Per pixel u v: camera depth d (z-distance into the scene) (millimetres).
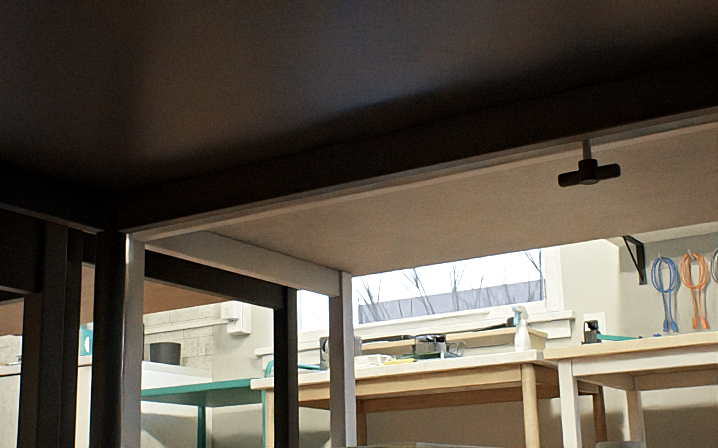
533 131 1028
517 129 1038
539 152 1153
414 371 3072
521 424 3595
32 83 971
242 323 4270
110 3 824
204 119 1070
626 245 3386
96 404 1250
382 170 1112
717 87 942
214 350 4352
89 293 1973
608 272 3538
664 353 2740
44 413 1306
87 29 867
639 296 3468
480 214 1543
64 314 1484
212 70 953
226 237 1631
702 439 3276
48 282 1343
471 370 3017
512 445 3597
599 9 855
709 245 3381
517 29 887
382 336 3906
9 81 965
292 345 1918
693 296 3352
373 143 1124
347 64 948
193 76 965
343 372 1833
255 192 1196
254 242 1668
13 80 963
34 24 856
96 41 889
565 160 1312
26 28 862
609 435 3430
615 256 3537
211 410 4290
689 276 3372
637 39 912
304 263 1792
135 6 830
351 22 867
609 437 3429
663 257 3401
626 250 3521
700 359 2690
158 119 1067
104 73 953
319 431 4011
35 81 967
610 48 929
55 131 1093
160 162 1197
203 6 833
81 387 3847
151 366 4044
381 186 1252
